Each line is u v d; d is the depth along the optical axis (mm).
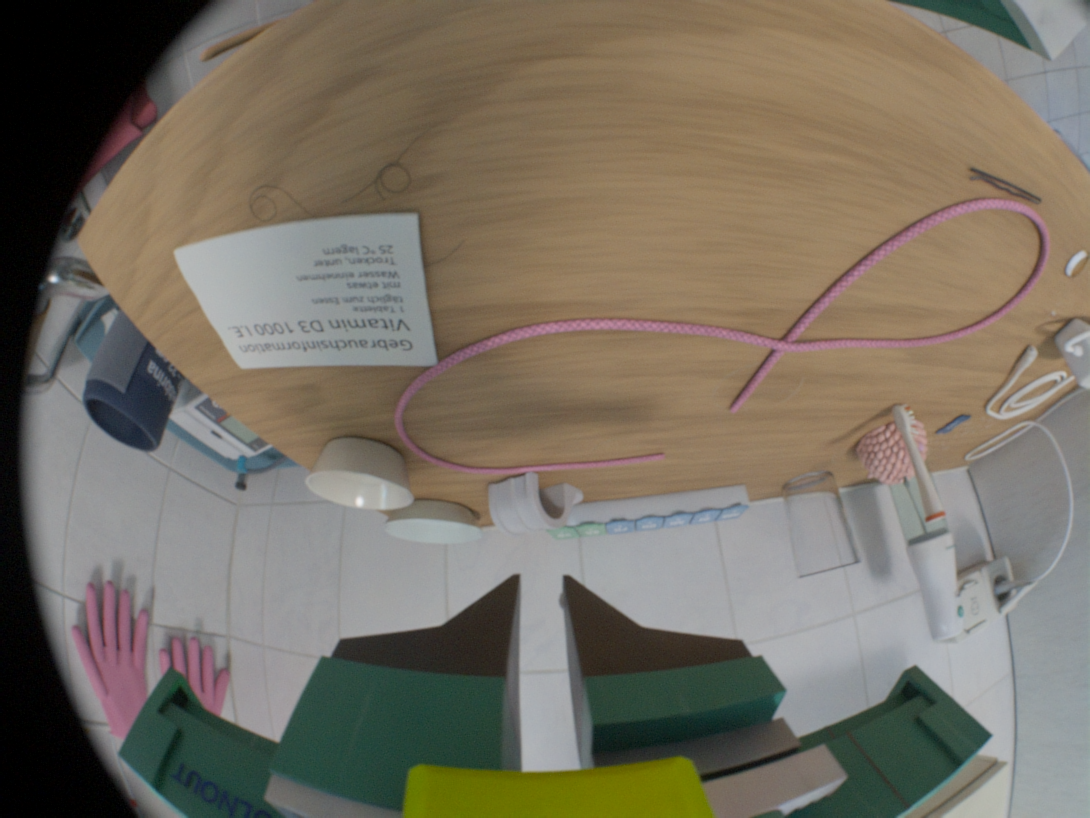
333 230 70
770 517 424
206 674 180
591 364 159
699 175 85
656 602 372
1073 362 145
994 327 154
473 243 94
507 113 61
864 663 356
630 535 400
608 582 376
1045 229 82
